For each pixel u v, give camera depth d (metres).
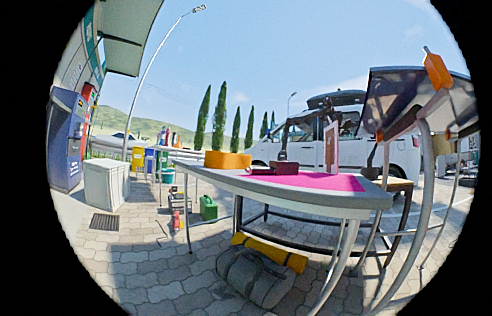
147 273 0.225
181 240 0.644
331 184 0.244
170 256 0.442
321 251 0.529
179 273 0.341
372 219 0.969
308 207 0.199
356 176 0.379
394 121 0.280
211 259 0.542
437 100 0.061
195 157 3.945
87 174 0.374
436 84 0.051
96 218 0.281
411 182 0.348
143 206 0.898
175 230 0.685
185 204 0.591
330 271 0.283
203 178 0.403
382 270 0.257
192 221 0.972
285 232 0.989
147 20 0.824
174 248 0.530
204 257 0.544
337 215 0.167
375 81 0.144
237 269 0.364
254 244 0.646
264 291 0.264
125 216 0.577
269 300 0.226
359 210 0.148
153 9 0.692
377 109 0.232
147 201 1.045
